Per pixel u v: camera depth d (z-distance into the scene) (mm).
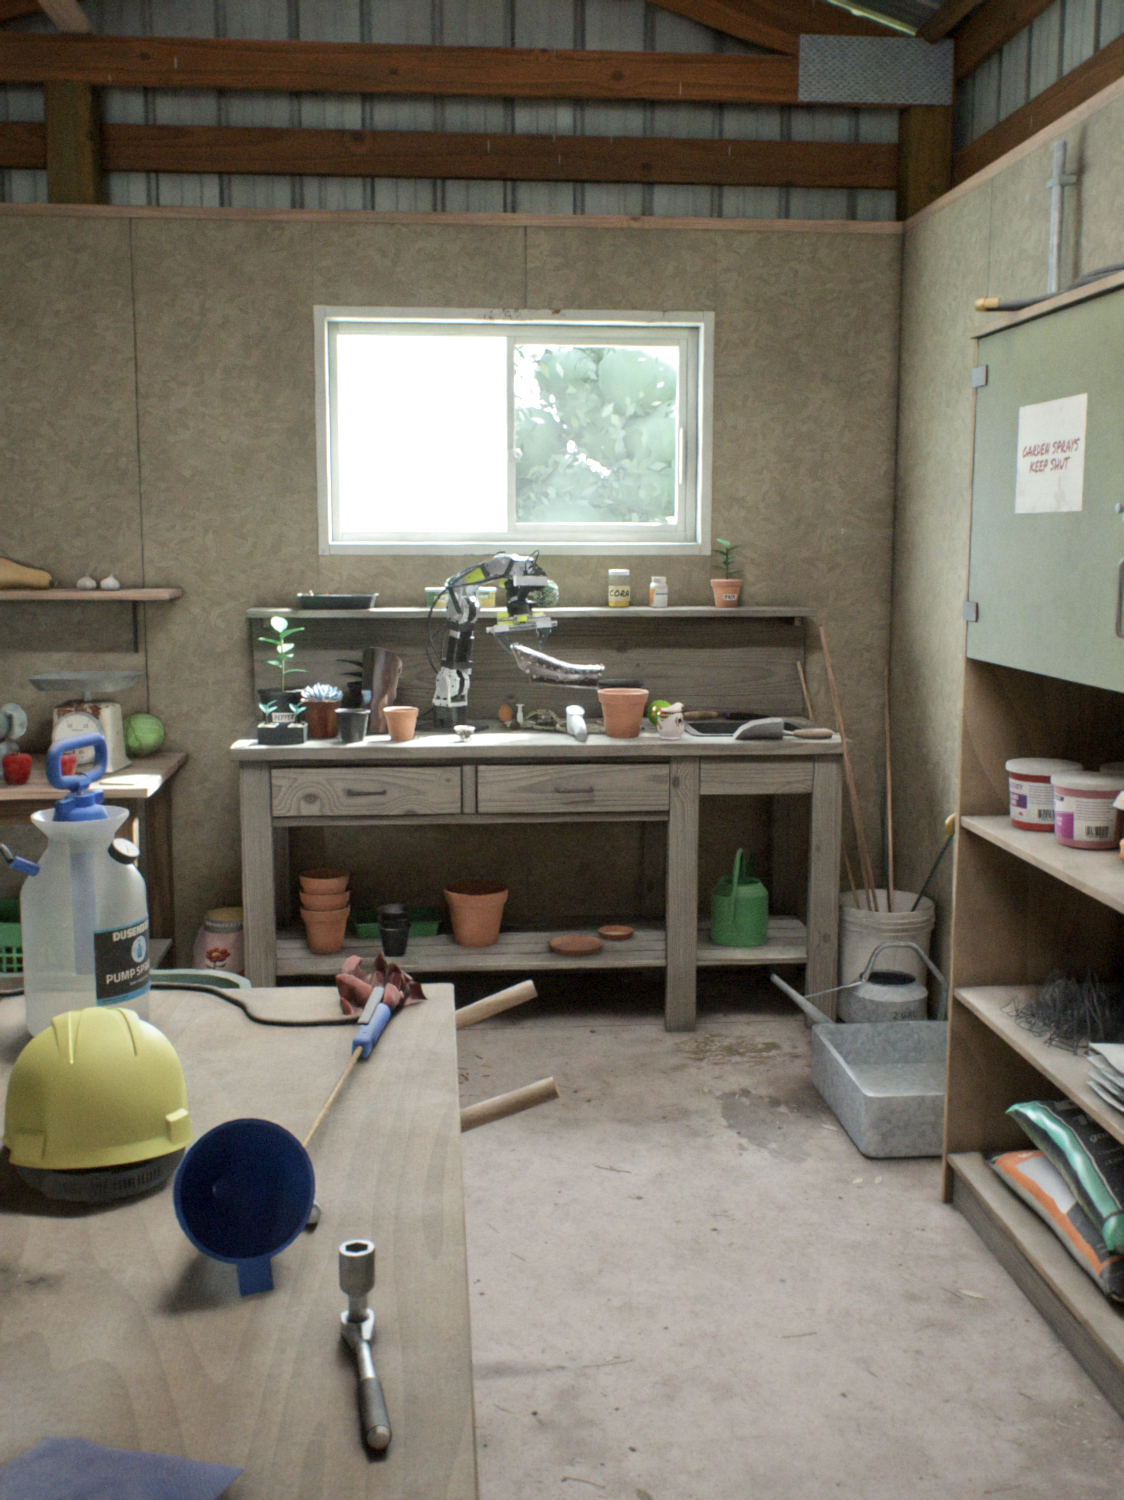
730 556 4866
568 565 4893
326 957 4502
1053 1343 2772
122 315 4662
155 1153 1641
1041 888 3268
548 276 4761
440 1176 1688
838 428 4910
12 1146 1647
